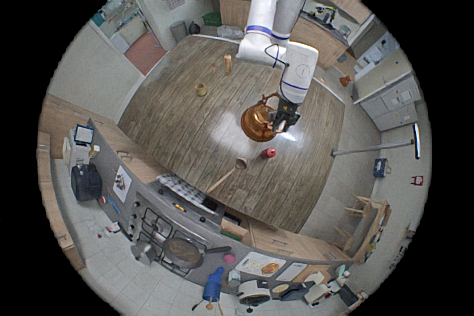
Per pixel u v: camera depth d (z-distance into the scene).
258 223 1.164
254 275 0.556
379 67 0.663
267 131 0.698
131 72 1.296
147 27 1.063
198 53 0.862
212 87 0.824
